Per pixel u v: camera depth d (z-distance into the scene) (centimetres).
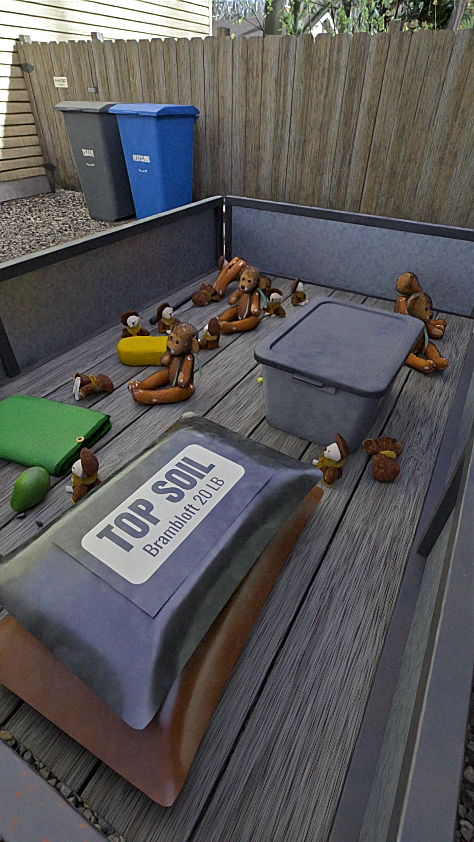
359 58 323.8
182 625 52.0
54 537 59.8
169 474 69.8
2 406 104.9
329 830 49.7
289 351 96.3
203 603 54.4
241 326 147.3
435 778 30.0
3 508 86.0
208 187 442.9
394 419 111.8
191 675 54.4
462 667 35.8
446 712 33.2
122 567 56.2
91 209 448.9
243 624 61.8
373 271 173.3
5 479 92.3
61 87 465.5
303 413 98.9
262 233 188.5
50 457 92.1
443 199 346.0
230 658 58.6
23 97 492.4
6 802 28.5
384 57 316.2
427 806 28.8
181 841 48.7
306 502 80.7
